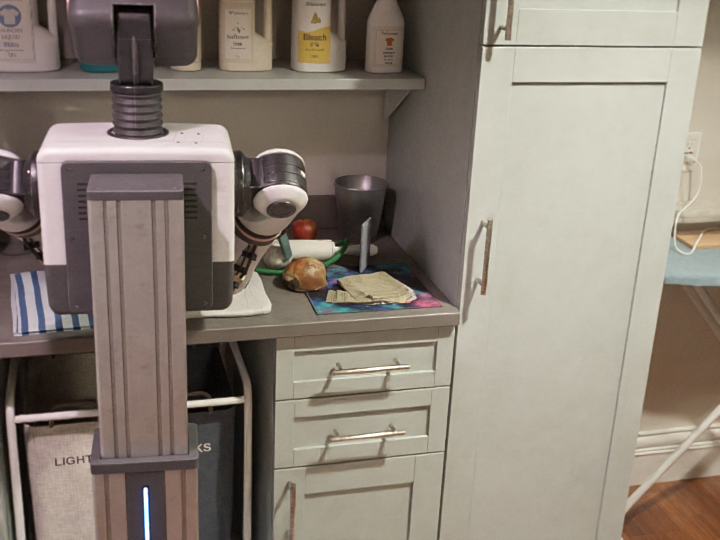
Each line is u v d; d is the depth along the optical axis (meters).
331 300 2.149
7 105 2.317
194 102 2.429
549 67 2.014
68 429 2.118
